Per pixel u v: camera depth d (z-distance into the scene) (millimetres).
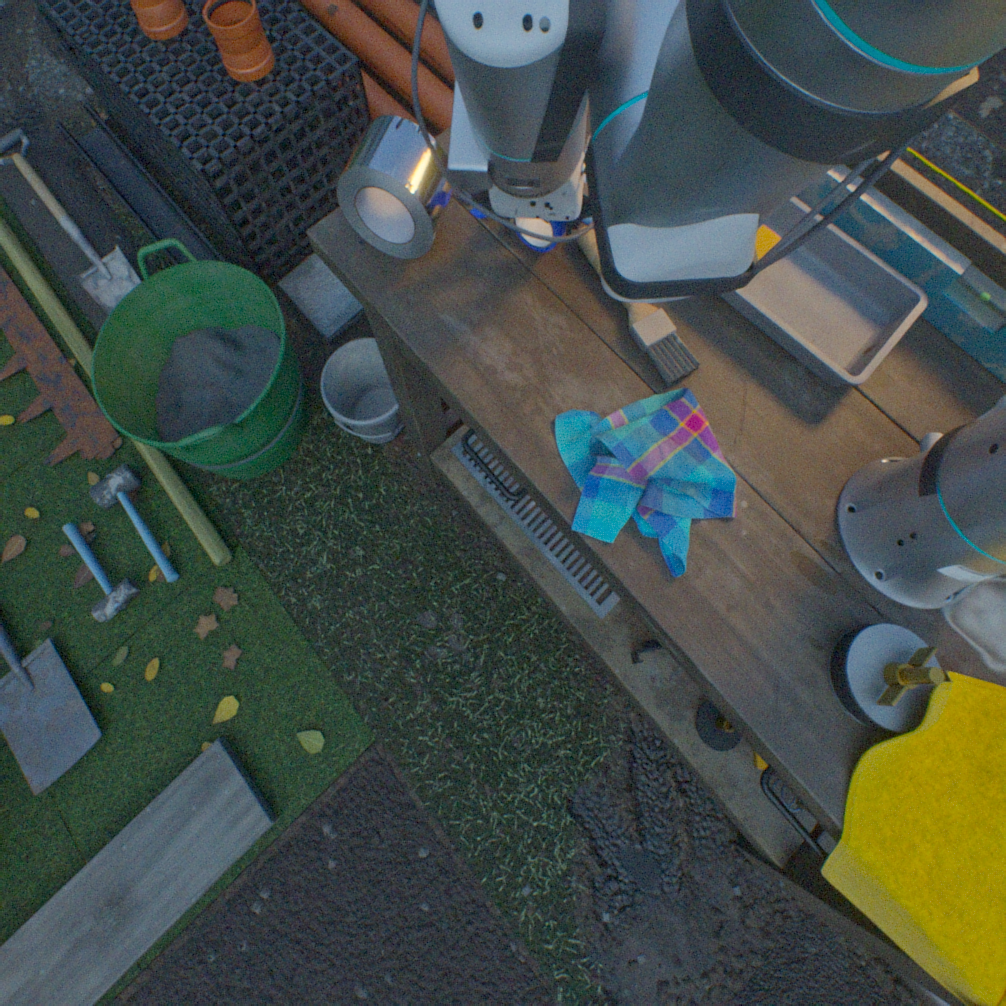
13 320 1633
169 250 1694
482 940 1180
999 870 492
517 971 1163
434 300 685
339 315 1577
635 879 1193
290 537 1434
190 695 1327
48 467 1512
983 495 431
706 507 596
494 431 632
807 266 683
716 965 1143
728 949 1150
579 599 1171
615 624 1155
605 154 334
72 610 1394
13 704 1314
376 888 1216
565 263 697
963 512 452
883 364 646
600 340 663
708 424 608
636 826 1223
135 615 1388
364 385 1512
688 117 236
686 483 590
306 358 1586
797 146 206
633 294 349
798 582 574
